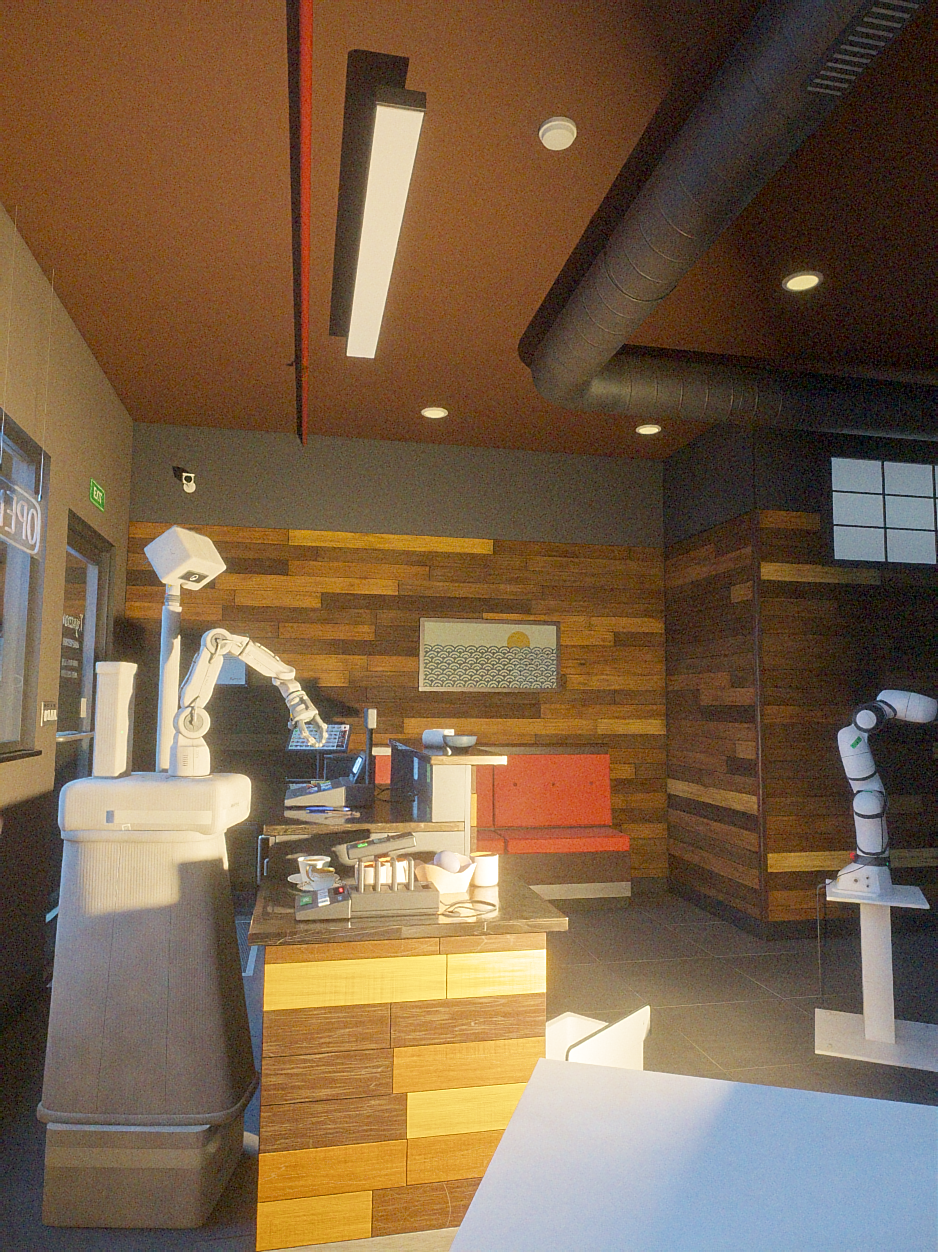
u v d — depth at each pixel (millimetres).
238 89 2359
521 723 5512
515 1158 895
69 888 2125
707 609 5178
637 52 2214
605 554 5740
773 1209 808
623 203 2880
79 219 3002
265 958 1797
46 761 3595
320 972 1818
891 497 4793
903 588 4820
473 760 2525
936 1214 802
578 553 5700
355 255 3228
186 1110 2034
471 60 2246
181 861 2123
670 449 5637
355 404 4837
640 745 5666
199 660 2264
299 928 1820
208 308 3673
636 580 5770
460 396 4698
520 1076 1888
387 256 2915
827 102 1924
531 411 4929
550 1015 3353
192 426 5239
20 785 3270
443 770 2519
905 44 2180
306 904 1925
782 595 4655
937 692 4807
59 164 2695
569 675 5613
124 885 2108
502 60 2245
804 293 3496
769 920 4462
